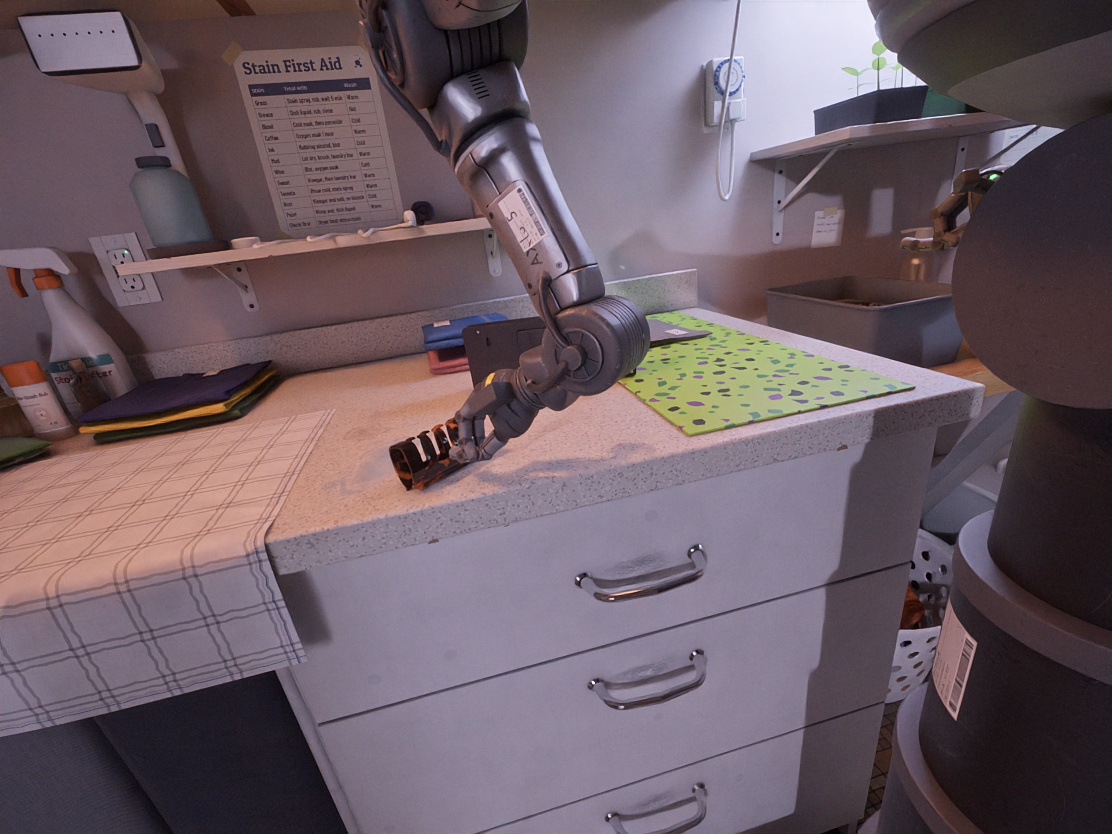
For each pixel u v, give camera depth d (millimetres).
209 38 782
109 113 787
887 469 571
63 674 405
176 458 607
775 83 990
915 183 1132
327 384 858
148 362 898
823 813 804
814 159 1061
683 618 583
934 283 929
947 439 1432
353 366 962
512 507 451
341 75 834
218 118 819
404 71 296
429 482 463
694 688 566
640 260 1055
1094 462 188
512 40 300
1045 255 170
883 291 1036
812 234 1120
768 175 1052
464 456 443
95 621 396
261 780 622
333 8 794
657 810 703
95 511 497
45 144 783
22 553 438
